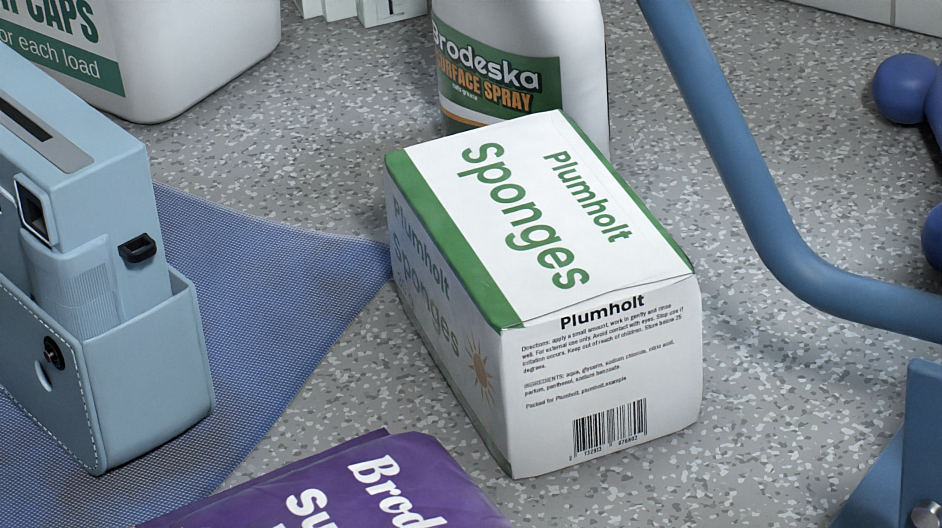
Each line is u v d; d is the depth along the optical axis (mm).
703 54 735
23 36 1039
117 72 1003
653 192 944
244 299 894
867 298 737
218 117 1022
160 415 794
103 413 777
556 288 772
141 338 776
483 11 912
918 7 1037
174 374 792
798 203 928
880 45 1038
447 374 833
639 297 768
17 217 775
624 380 781
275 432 820
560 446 784
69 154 762
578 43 907
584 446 789
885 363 830
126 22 984
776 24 1062
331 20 1094
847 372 827
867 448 788
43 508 788
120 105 1016
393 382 842
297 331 872
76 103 793
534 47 903
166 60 1001
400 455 726
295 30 1090
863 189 934
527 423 774
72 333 773
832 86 1009
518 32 904
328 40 1079
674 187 946
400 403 831
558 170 838
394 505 703
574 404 778
